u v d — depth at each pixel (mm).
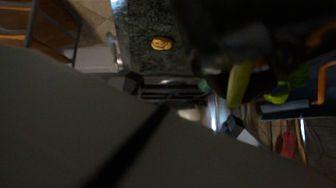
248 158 52
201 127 60
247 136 94
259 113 669
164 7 152
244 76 52
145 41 227
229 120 109
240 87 54
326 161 368
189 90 712
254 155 56
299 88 132
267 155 59
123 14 161
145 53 271
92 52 1807
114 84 86
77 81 50
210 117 560
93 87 52
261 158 55
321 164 378
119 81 88
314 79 119
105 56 1844
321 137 376
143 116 50
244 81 52
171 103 729
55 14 1022
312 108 115
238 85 54
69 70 54
